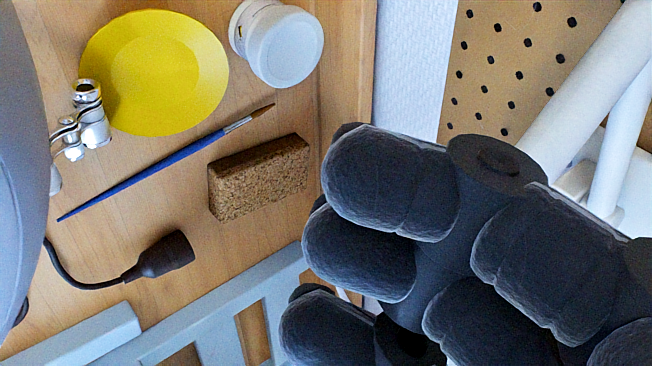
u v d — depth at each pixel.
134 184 0.516
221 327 0.696
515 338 0.086
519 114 0.402
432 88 0.504
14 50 0.058
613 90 0.154
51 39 0.398
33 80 0.064
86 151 0.465
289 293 0.753
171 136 0.512
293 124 0.606
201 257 0.632
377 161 0.076
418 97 0.525
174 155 0.519
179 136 0.517
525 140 0.162
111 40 0.416
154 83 0.455
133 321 0.574
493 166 0.078
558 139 0.156
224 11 0.474
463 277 0.092
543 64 0.367
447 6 0.446
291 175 0.605
